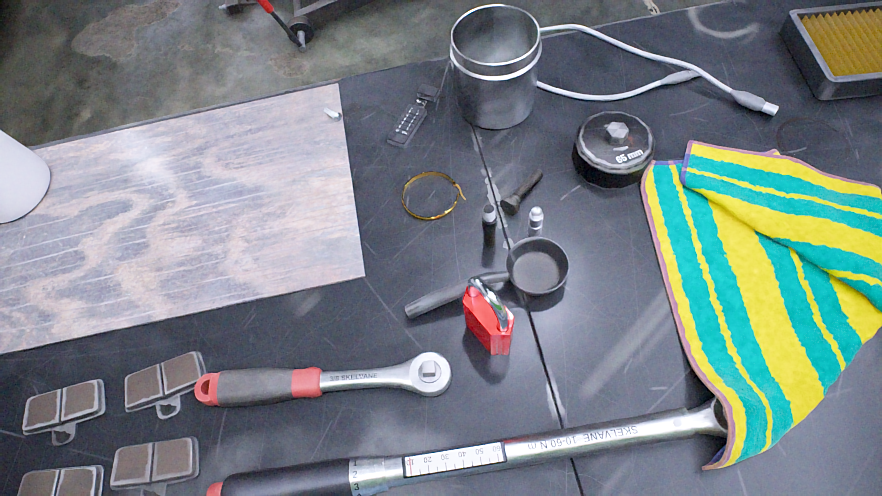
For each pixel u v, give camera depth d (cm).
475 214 50.9
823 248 44.1
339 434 42.3
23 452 43.6
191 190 54.8
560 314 45.5
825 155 50.8
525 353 44.2
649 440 38.7
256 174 55.1
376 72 61.1
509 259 46.7
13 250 53.2
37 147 60.3
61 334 48.2
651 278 46.3
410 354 45.0
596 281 46.7
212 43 201.1
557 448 38.5
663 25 60.9
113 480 41.1
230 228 52.2
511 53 56.5
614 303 45.6
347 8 192.1
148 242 52.2
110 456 42.9
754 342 42.5
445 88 59.0
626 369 42.8
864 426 39.2
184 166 56.5
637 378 42.4
